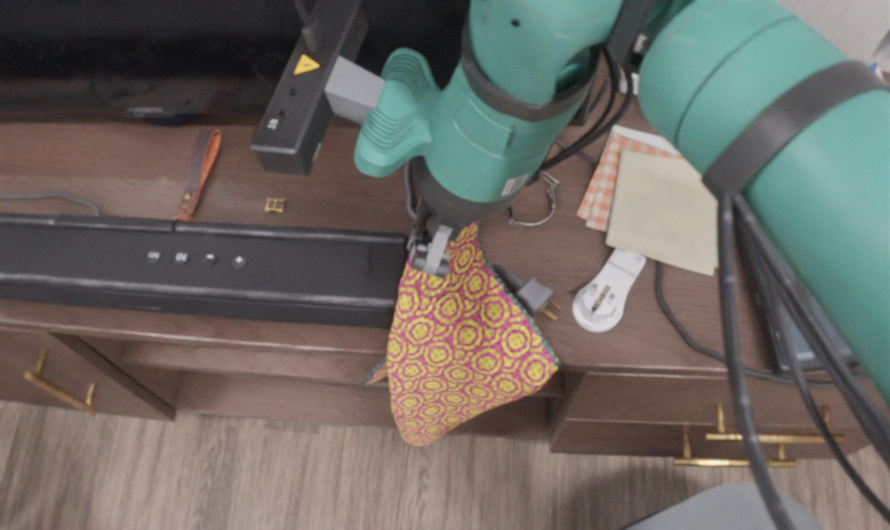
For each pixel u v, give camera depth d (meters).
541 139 0.384
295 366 0.884
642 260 0.716
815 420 0.315
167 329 0.699
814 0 0.861
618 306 0.698
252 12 0.613
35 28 0.635
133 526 1.106
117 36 0.644
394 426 1.042
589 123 0.815
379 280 0.658
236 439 1.180
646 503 1.122
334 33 0.429
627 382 0.717
